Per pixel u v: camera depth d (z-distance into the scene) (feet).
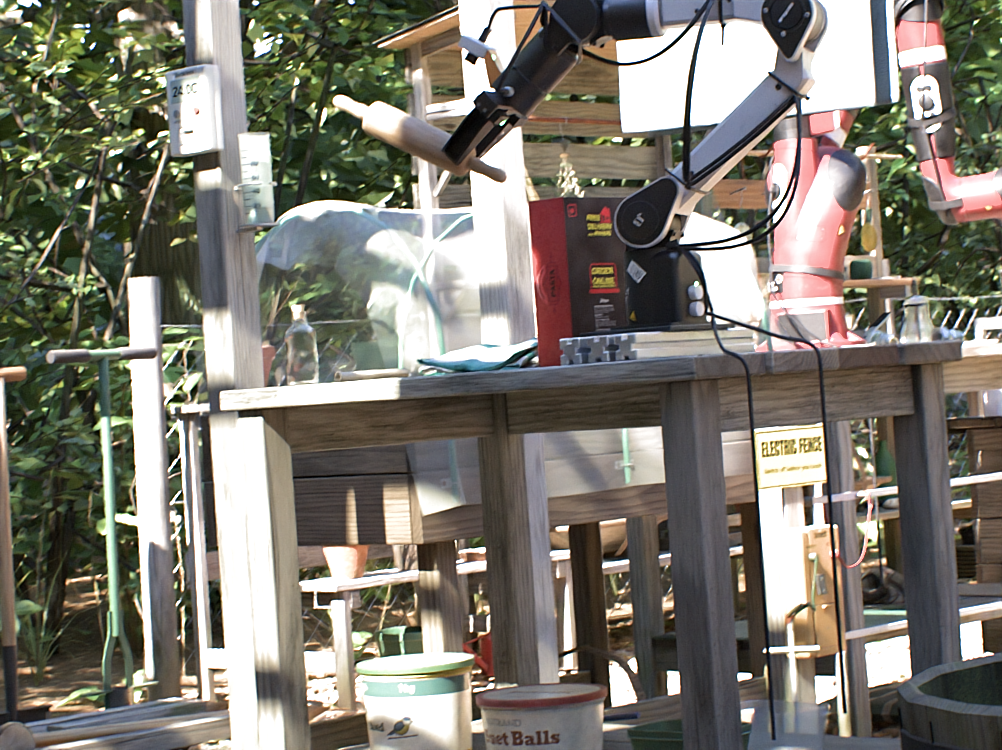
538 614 12.724
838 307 15.797
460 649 13.094
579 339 9.558
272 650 10.755
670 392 9.240
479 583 22.996
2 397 19.575
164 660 21.034
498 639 11.855
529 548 11.889
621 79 12.164
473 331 23.698
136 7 34.482
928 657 10.250
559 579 21.766
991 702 9.608
